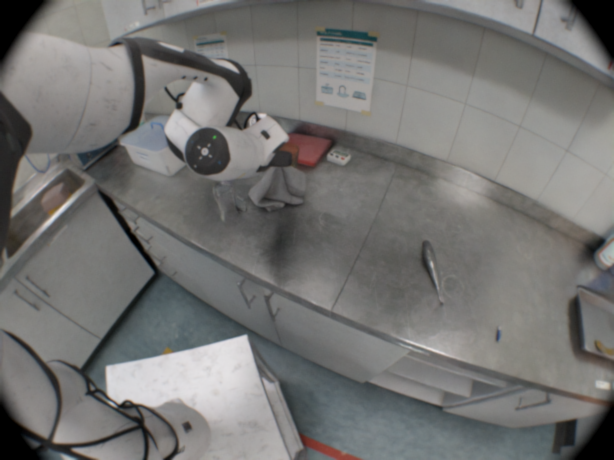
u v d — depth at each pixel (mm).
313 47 735
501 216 727
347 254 636
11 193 79
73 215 858
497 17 251
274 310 832
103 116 167
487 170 740
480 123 648
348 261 622
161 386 512
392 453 908
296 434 905
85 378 228
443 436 929
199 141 319
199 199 779
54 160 1013
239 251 643
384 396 1122
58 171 1004
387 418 1040
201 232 686
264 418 483
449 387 797
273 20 704
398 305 540
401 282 579
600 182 480
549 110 480
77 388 197
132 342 1274
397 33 583
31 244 654
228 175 362
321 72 795
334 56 729
